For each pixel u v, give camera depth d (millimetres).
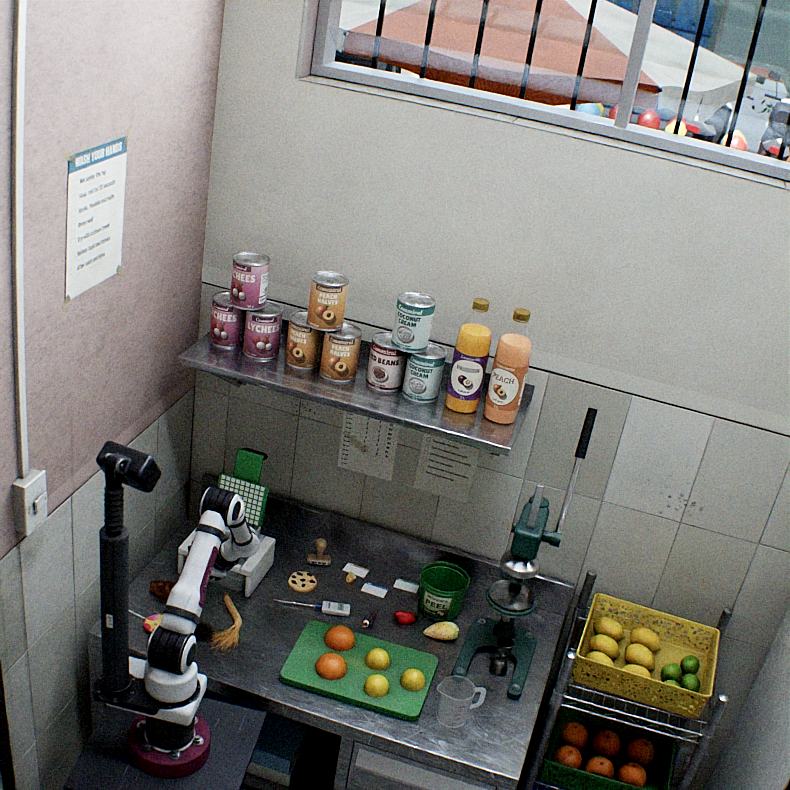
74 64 1753
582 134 2186
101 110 1887
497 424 2307
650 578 2548
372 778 2239
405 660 2374
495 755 2166
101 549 1766
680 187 2128
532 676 2410
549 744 2608
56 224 1852
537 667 2441
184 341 2568
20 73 1591
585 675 2315
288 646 2383
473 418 2315
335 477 2700
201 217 2464
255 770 2472
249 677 2271
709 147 2159
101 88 1864
